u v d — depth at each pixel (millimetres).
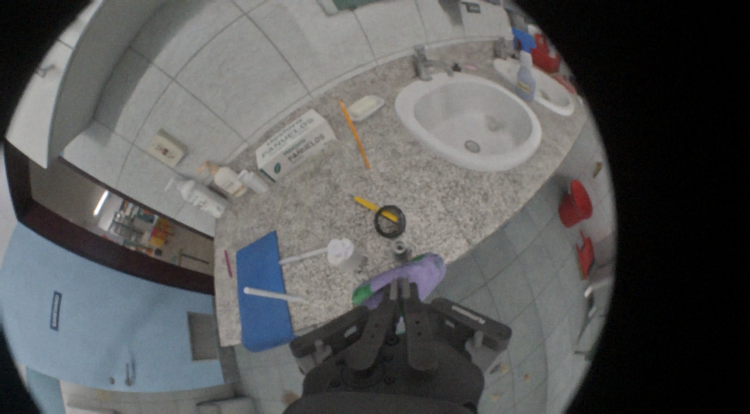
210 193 545
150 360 717
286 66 343
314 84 405
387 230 300
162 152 395
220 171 500
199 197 512
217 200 568
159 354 802
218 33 211
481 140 322
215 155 518
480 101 276
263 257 428
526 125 146
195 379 910
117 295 732
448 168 263
